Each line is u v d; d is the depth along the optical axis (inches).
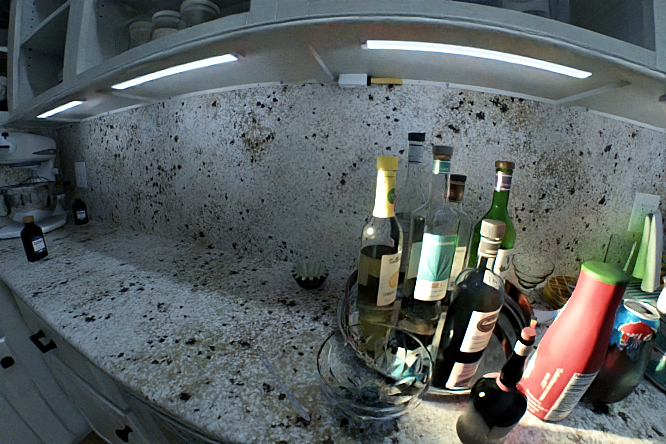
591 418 6.46
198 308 15.78
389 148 21.62
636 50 7.03
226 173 24.86
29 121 22.35
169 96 23.98
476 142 20.13
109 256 20.91
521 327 13.56
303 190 23.75
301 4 9.85
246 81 21.43
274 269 23.60
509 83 16.55
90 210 31.71
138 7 17.37
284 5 9.97
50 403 16.00
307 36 10.44
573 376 6.45
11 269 13.34
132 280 17.50
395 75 19.23
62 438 15.61
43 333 12.36
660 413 5.32
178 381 9.27
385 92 20.65
